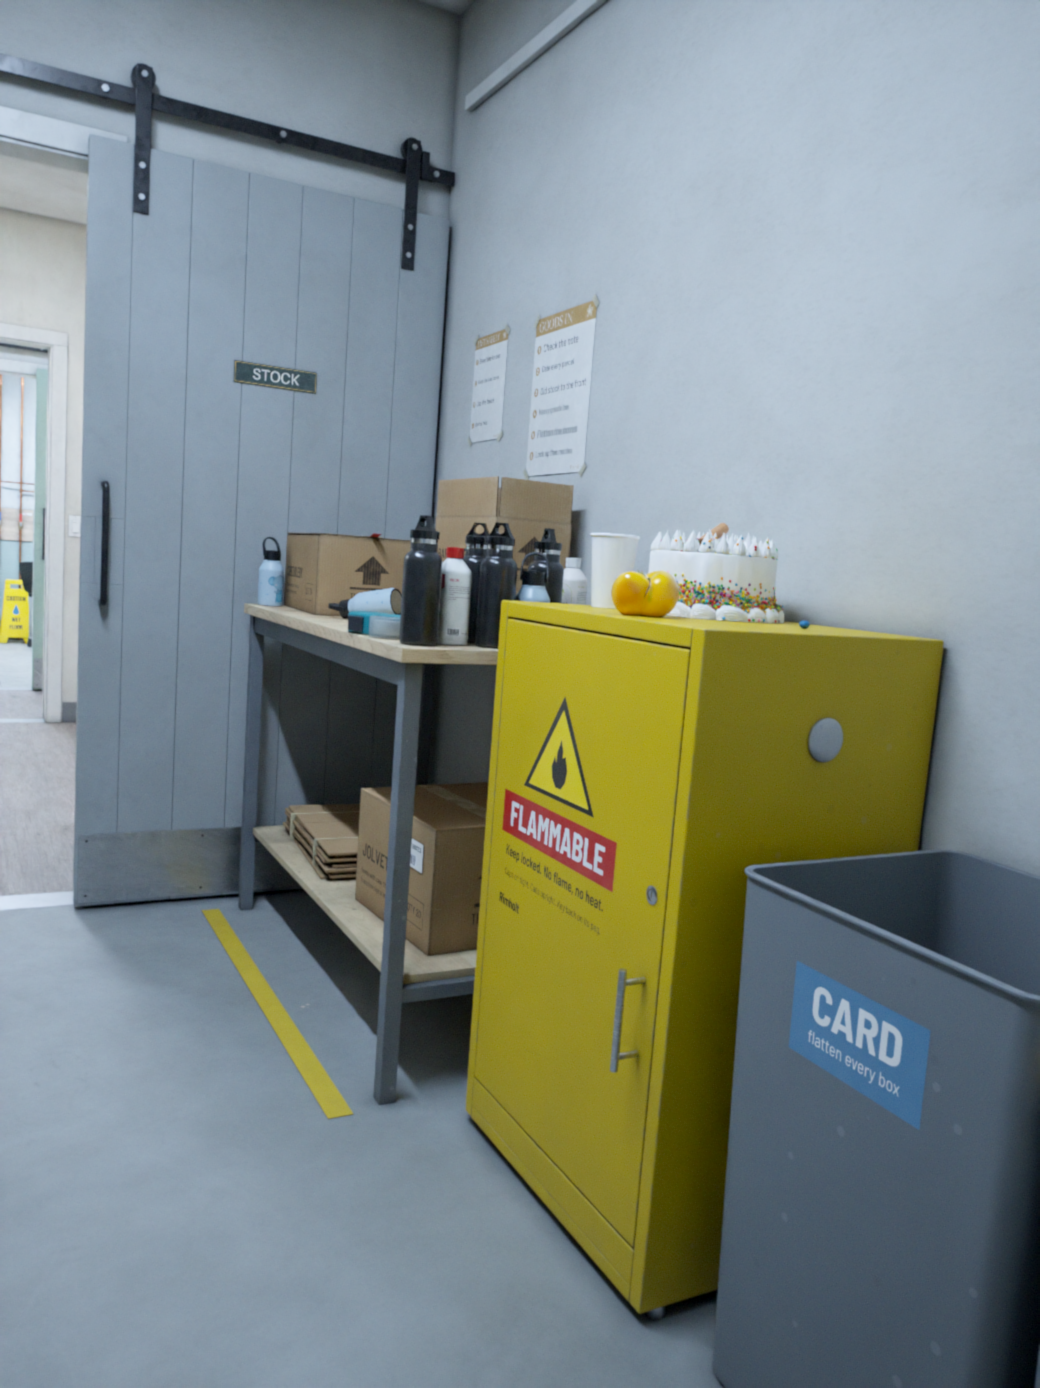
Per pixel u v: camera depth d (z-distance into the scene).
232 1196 1.735
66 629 5.881
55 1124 1.907
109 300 2.805
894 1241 1.134
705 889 1.440
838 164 1.796
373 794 2.414
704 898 1.442
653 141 2.283
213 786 3.123
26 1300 1.466
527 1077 1.800
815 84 1.847
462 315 3.159
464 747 3.127
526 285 2.798
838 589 1.790
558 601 2.169
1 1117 1.916
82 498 2.845
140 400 2.876
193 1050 2.223
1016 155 1.491
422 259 3.181
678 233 2.200
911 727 1.579
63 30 2.718
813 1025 1.238
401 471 3.248
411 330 3.197
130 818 3.026
